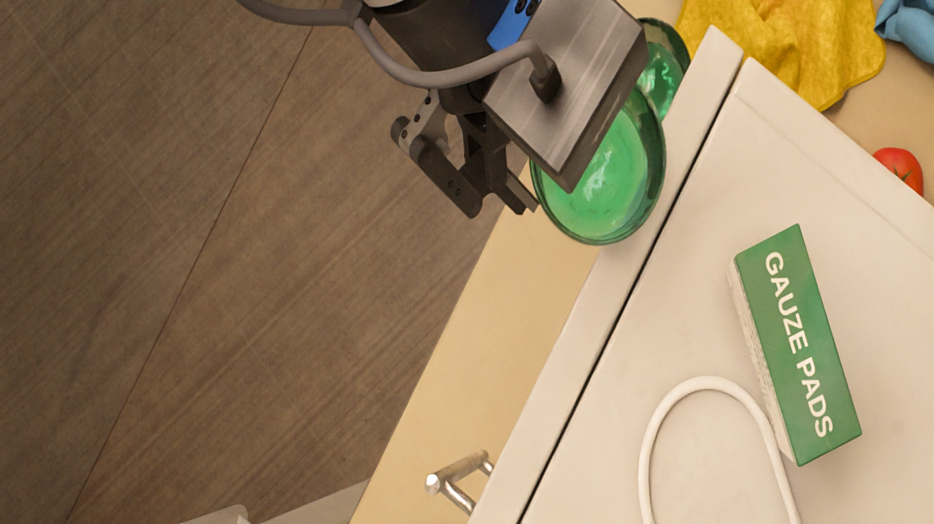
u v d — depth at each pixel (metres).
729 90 0.635
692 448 0.603
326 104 1.786
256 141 1.784
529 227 0.877
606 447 0.603
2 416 1.768
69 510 1.763
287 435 1.768
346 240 1.779
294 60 1.788
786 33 0.850
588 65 0.401
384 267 1.777
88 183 1.781
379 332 1.774
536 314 0.875
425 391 0.873
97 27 1.789
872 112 0.881
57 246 1.777
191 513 1.764
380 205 1.781
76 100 1.785
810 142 0.609
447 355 0.874
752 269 0.506
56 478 1.765
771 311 0.505
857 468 0.603
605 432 0.603
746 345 0.605
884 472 0.603
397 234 1.779
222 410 1.769
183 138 1.783
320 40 1.789
